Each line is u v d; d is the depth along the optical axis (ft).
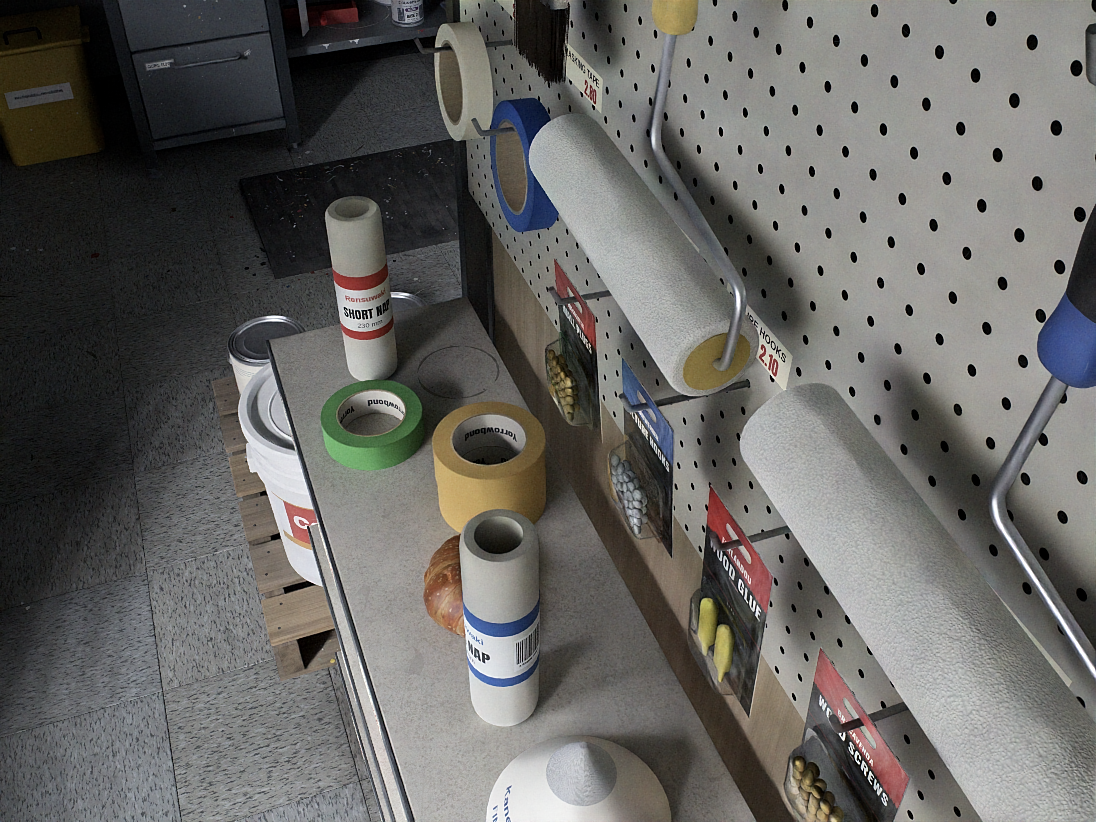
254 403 6.020
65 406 8.315
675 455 2.884
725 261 1.832
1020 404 1.545
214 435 8.074
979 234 1.541
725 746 3.328
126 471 7.782
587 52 2.785
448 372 4.280
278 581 6.528
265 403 6.022
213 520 7.427
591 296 2.589
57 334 9.003
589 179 2.209
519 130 2.837
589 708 3.132
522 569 2.612
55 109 10.894
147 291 9.471
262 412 5.966
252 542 6.837
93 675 6.462
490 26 3.522
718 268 2.372
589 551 3.585
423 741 3.047
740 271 2.277
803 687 2.468
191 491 7.634
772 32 1.930
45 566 7.103
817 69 1.826
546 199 2.854
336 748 6.113
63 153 11.247
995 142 1.464
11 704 6.298
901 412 1.838
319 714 6.280
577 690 3.178
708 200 2.338
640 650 3.286
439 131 11.739
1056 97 1.339
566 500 3.759
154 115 10.533
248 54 10.491
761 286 2.205
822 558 1.549
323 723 6.235
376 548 3.590
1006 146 1.445
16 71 10.484
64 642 6.642
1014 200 1.456
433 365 4.313
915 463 1.834
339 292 3.953
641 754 3.019
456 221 10.272
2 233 10.195
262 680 6.452
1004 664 1.329
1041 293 1.451
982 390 1.619
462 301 4.639
